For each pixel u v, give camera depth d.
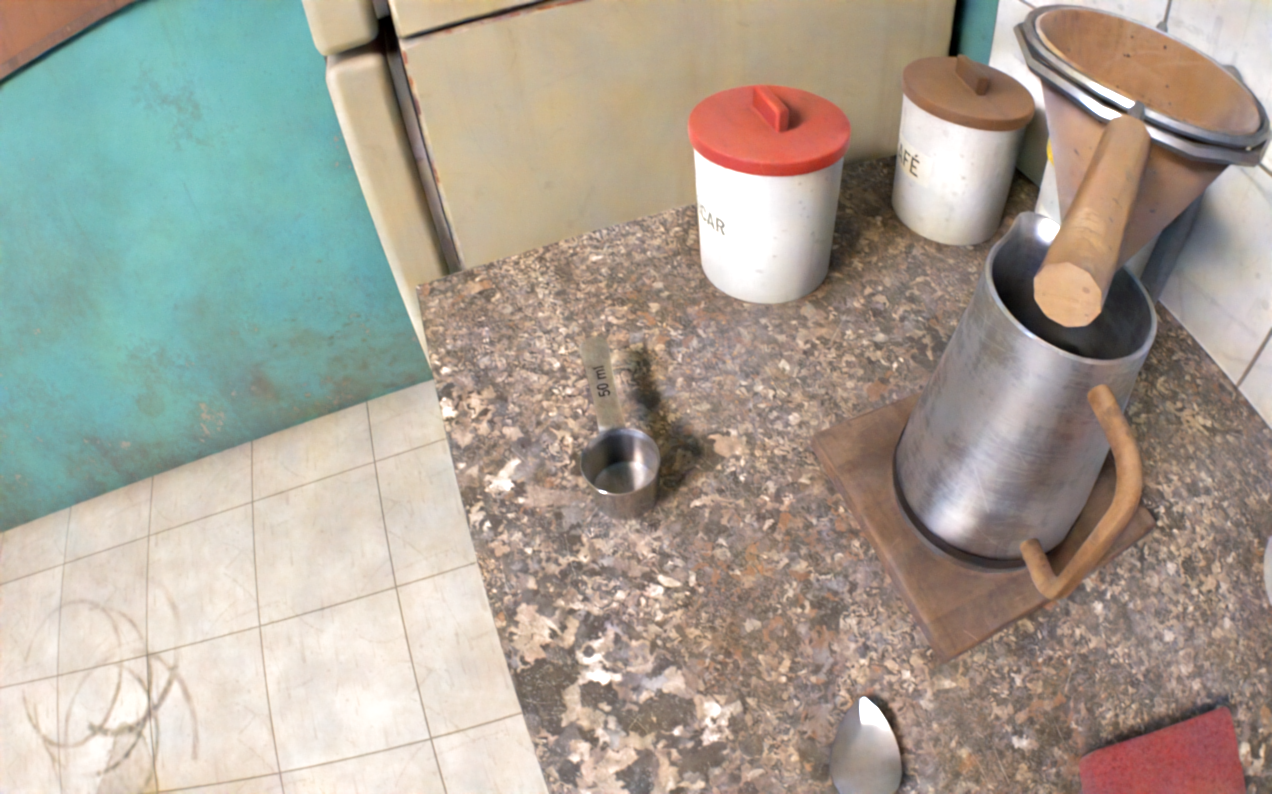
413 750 1.141
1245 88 0.205
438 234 0.644
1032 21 0.230
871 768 0.330
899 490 0.409
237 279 1.326
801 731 0.351
